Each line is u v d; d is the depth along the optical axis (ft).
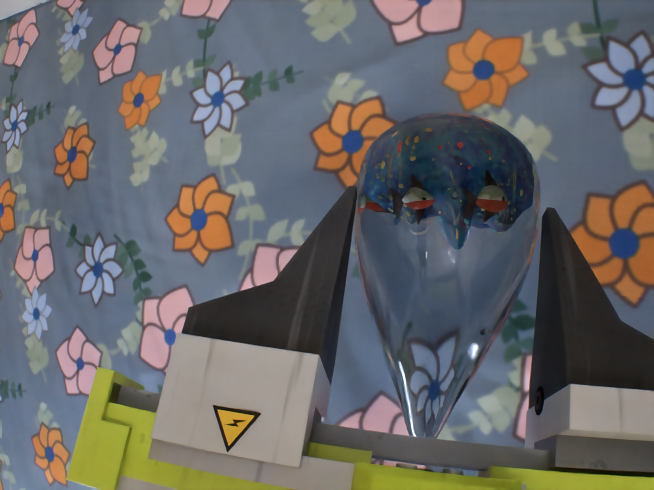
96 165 1.206
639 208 0.709
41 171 1.308
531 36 0.795
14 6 1.418
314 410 0.428
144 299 1.100
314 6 0.976
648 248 0.700
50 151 1.298
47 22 1.376
